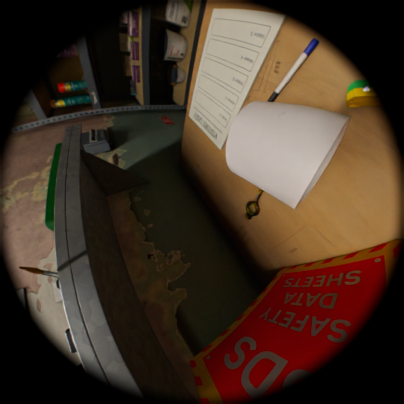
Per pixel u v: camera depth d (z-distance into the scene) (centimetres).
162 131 80.5
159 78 103.7
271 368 8.6
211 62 24.5
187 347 26.4
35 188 37.2
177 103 110.6
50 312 21.1
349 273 12.7
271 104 12.6
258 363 10.0
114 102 94.0
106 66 73.2
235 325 19.6
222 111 28.6
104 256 22.8
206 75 27.6
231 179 36.1
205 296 35.3
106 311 14.1
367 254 12.4
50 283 24.8
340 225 16.4
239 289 38.6
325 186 17.0
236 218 40.4
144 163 59.8
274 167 12.2
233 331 18.2
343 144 13.1
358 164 12.3
